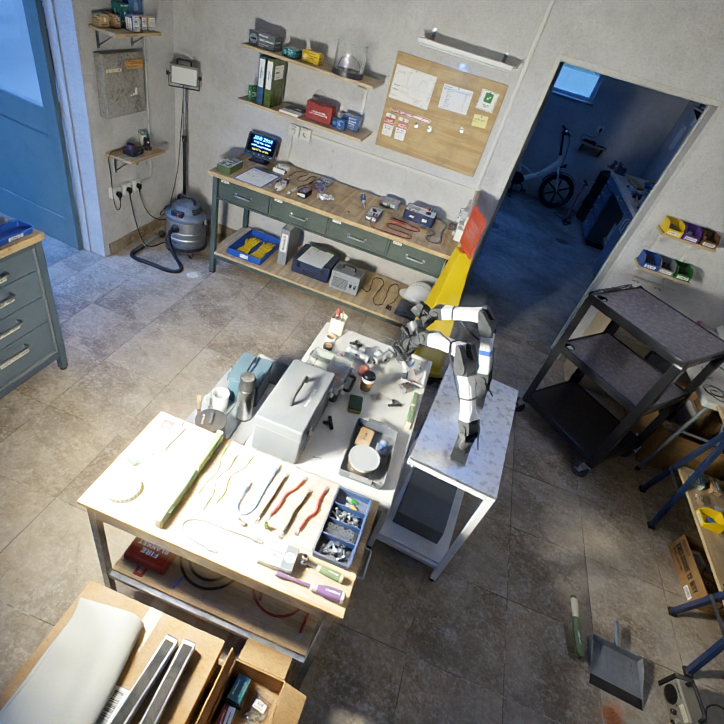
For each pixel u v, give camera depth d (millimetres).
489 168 3517
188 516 1519
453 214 3790
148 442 1674
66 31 2877
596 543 2794
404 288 4151
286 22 3370
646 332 2653
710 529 2610
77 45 2905
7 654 1786
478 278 5100
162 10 3453
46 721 1337
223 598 1799
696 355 2580
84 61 2987
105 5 2991
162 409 2807
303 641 1750
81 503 1474
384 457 1963
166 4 3470
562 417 3305
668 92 3069
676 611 2517
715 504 2778
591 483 3159
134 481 1527
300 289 3848
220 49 3603
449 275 2993
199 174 4258
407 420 2106
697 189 3212
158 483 1578
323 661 2000
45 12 2851
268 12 3368
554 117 7216
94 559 2097
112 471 1576
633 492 3186
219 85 3758
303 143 3822
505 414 2303
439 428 2125
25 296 2392
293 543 1532
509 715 2011
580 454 3110
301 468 1834
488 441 2134
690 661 2382
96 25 2925
